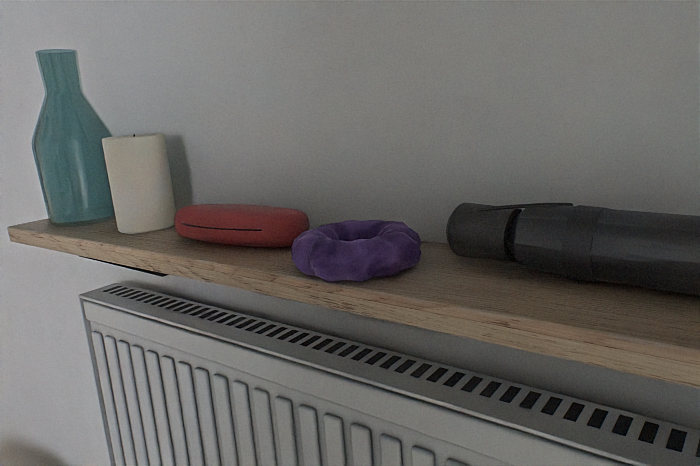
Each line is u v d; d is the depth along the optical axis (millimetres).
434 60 488
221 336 621
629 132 410
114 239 643
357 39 530
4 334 1258
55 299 1061
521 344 345
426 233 533
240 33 619
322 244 433
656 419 415
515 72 449
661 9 382
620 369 313
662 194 406
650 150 404
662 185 405
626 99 406
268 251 539
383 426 512
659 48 387
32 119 952
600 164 426
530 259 403
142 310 721
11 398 1322
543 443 411
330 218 602
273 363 578
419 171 522
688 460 370
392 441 502
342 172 578
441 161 506
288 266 485
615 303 353
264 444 619
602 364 318
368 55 527
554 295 374
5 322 1238
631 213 369
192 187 734
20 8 889
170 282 817
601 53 409
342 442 545
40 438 1269
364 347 565
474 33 461
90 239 652
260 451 626
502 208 418
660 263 344
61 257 1007
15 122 991
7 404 1348
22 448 1353
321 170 594
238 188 680
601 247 366
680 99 387
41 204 1006
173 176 754
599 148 424
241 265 499
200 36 659
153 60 722
